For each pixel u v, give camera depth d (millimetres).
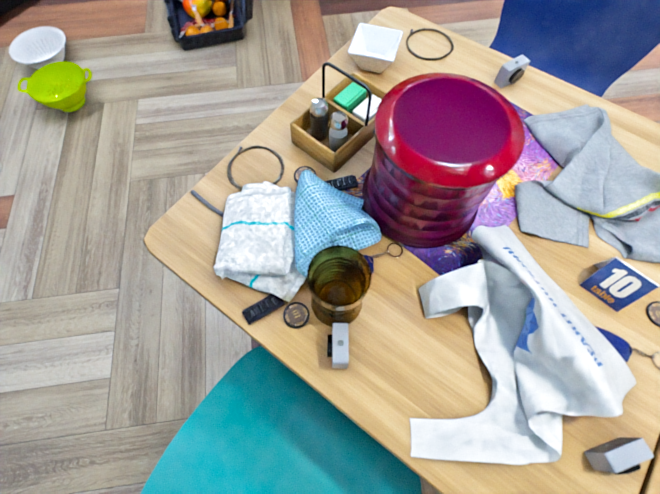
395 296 575
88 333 1307
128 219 1498
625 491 466
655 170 669
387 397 515
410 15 857
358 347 544
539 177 663
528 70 778
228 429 757
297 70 1844
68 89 1807
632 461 443
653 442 488
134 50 1919
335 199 589
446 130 476
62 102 1633
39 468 1135
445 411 506
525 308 552
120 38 1959
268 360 810
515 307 557
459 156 458
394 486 707
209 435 752
